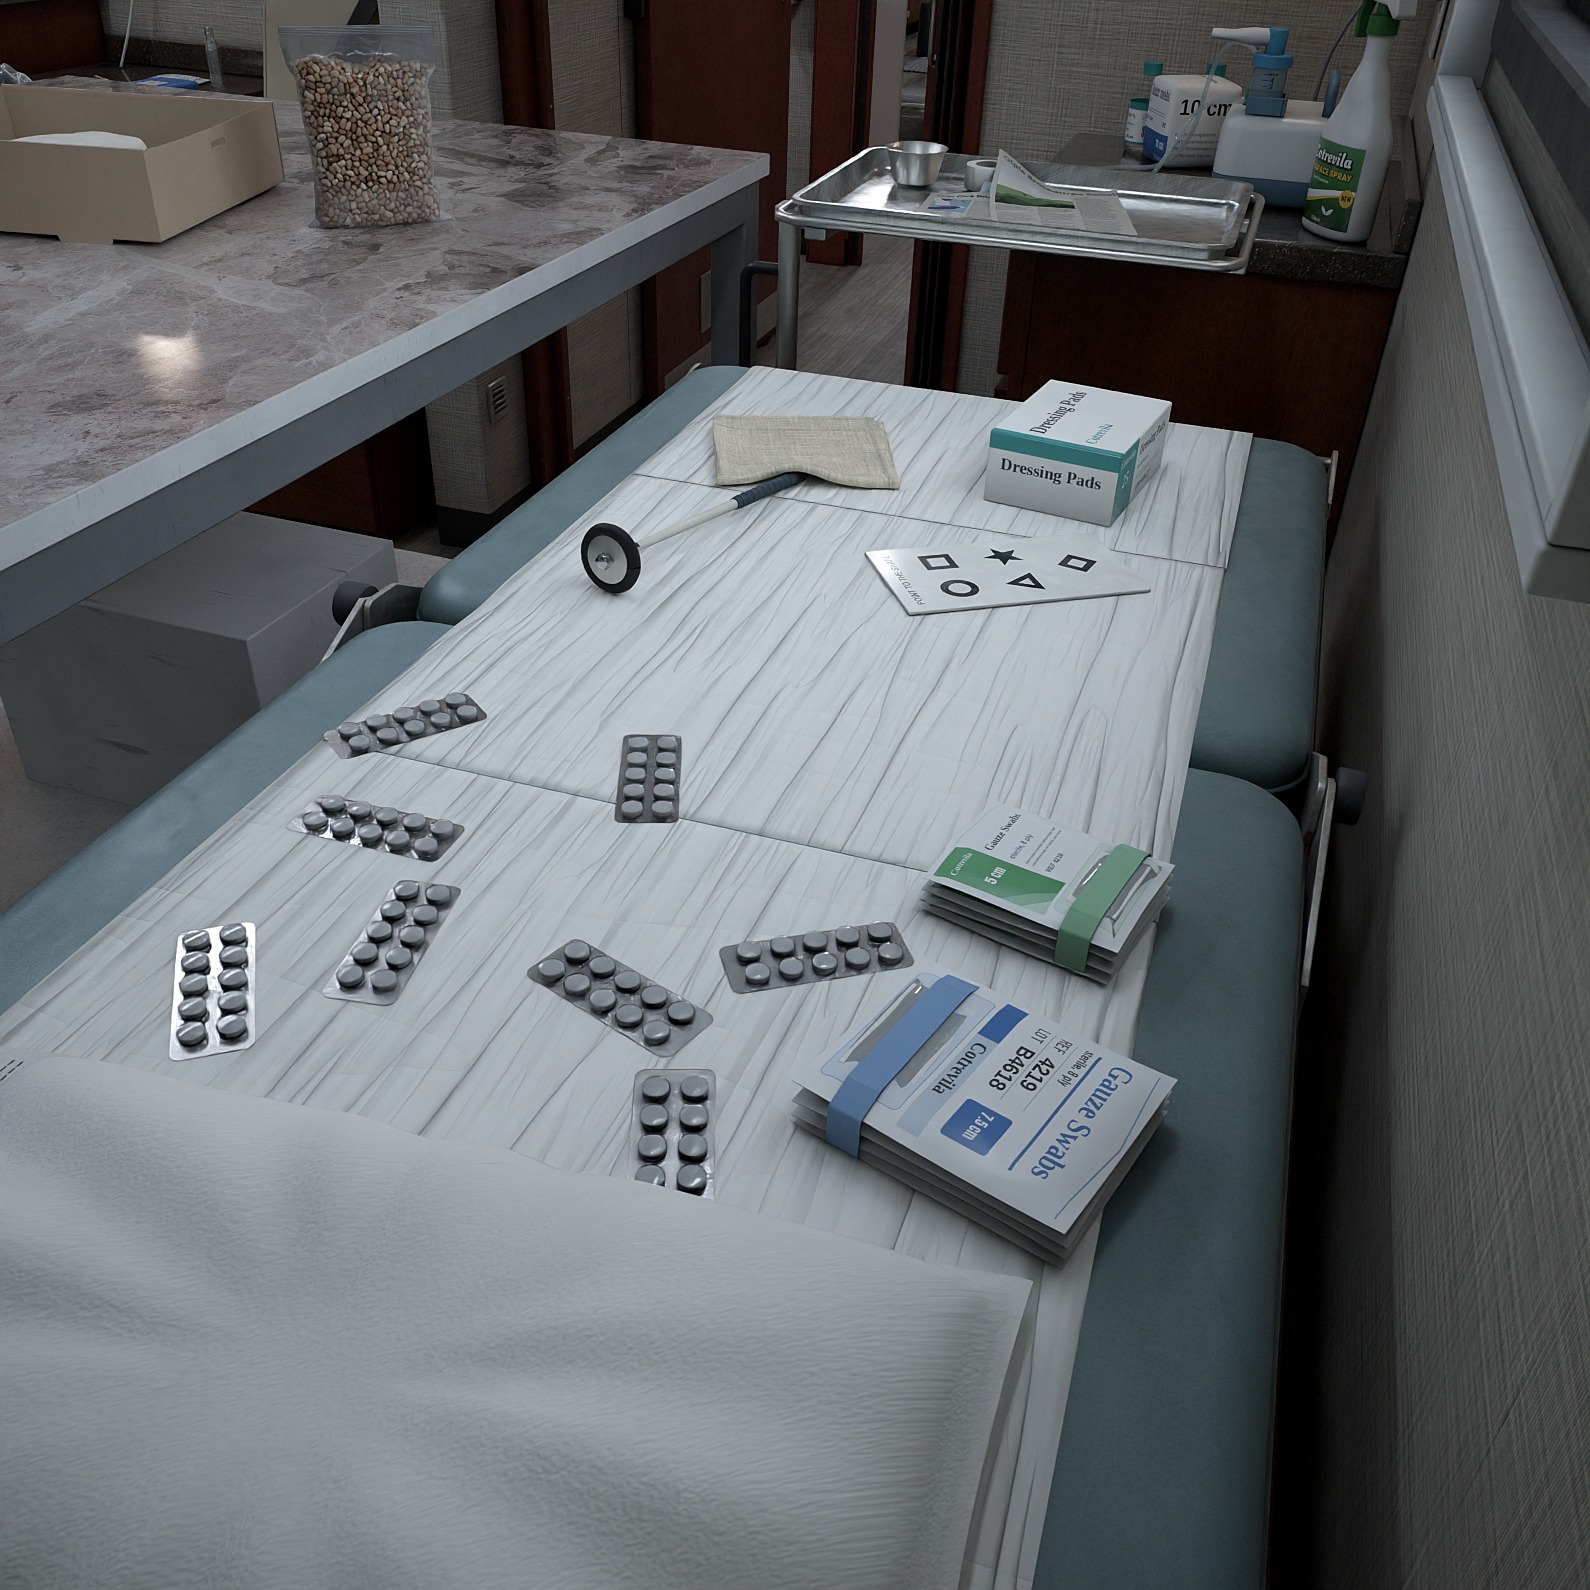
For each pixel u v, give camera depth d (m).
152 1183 0.500
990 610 1.042
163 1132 0.516
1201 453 1.319
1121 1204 0.601
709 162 1.828
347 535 1.799
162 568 1.705
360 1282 0.477
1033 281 1.800
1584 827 0.503
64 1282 0.464
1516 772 0.618
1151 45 2.261
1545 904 0.531
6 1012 0.667
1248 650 1.012
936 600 1.044
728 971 0.707
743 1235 0.497
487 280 1.345
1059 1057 0.625
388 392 1.220
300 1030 0.664
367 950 0.703
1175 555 1.132
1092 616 1.040
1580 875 0.496
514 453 2.970
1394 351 1.584
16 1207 0.488
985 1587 0.466
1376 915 0.900
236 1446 0.422
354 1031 0.664
